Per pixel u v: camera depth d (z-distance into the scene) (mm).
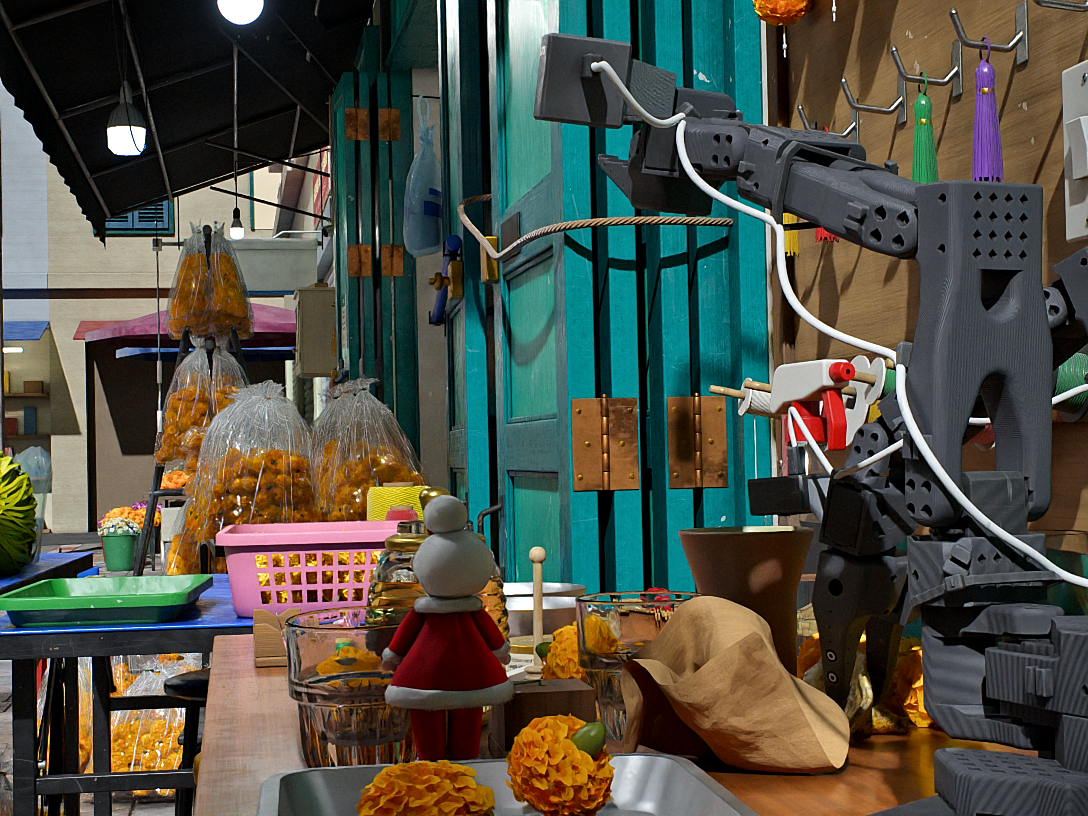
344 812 880
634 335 2275
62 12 6383
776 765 976
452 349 3476
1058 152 1271
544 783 830
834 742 994
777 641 1159
